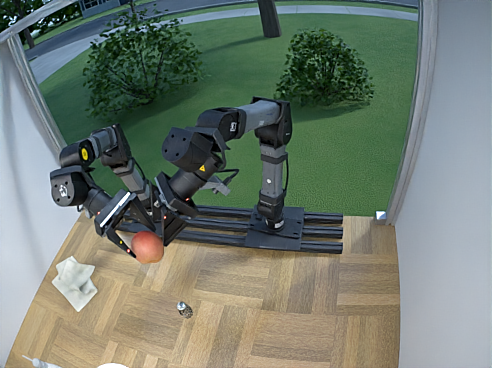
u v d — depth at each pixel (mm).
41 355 751
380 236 947
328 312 792
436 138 587
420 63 565
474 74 359
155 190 583
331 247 927
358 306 782
